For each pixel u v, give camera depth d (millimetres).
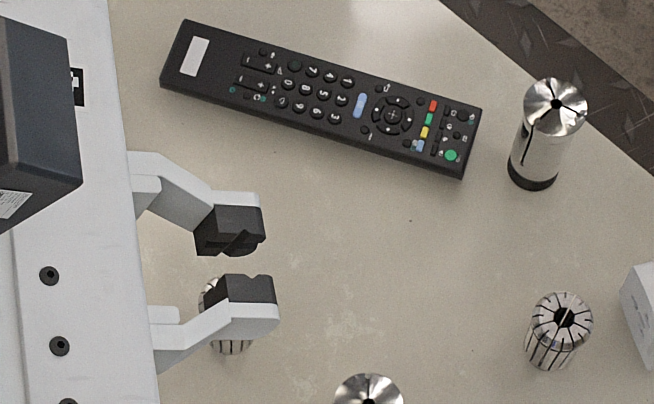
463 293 977
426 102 1007
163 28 1056
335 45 1047
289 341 968
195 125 1027
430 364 960
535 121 925
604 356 958
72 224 483
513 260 984
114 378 465
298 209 1002
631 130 1018
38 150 398
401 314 973
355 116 1003
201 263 990
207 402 954
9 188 401
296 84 1014
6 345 461
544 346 918
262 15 1058
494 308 972
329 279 983
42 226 479
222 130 1025
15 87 401
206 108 1032
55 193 406
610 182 1003
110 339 470
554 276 979
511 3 1057
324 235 995
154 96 1036
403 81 1036
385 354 963
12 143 394
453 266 984
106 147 499
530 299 974
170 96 1036
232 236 515
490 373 956
